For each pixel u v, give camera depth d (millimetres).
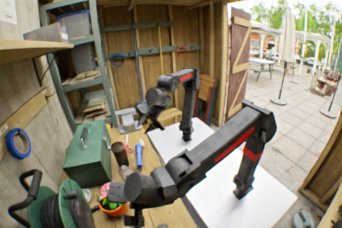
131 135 1028
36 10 594
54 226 267
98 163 585
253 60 5159
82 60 1159
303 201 1101
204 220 474
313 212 950
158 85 608
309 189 1142
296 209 1053
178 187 276
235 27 1877
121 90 2268
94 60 1512
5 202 238
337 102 3134
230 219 462
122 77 2188
